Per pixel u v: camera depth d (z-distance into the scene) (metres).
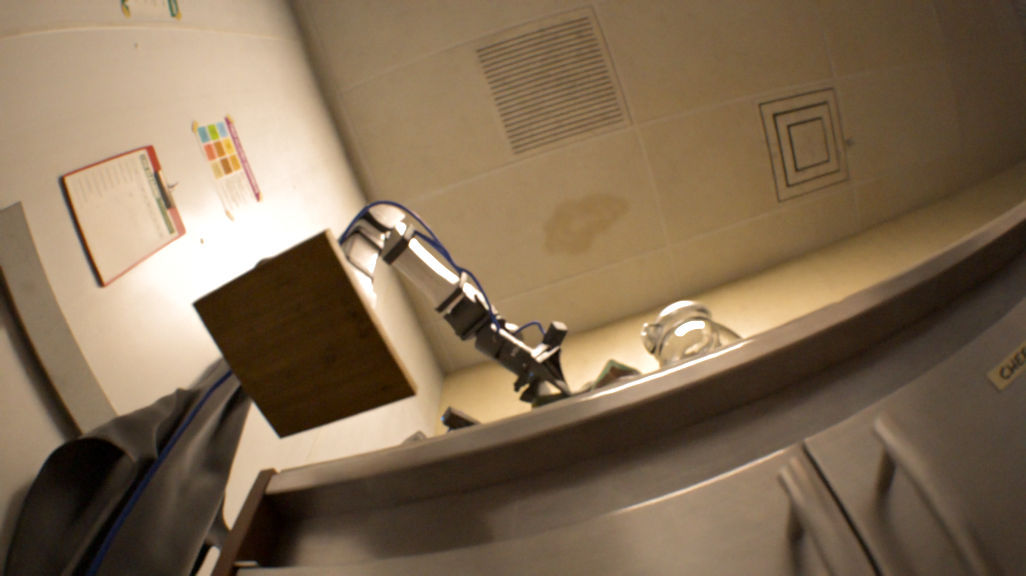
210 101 1.164
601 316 2.543
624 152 2.223
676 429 0.495
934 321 0.433
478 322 0.968
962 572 0.159
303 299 0.495
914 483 0.213
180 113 1.014
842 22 1.888
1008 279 0.394
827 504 0.236
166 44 0.964
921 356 0.404
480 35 2.012
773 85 2.066
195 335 0.921
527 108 2.132
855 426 0.337
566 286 2.479
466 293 0.942
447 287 0.936
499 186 2.288
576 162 2.244
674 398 0.479
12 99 0.443
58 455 0.441
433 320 2.542
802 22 1.918
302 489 0.531
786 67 2.023
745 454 0.424
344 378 0.532
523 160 2.237
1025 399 0.221
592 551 0.348
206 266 1.023
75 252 0.618
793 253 2.408
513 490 0.502
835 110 2.076
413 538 0.478
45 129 0.547
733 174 2.252
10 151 0.454
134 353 0.723
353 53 2.033
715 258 2.422
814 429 0.408
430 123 2.172
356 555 0.473
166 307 0.850
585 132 2.180
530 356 0.883
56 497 0.418
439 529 0.480
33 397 0.452
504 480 0.518
